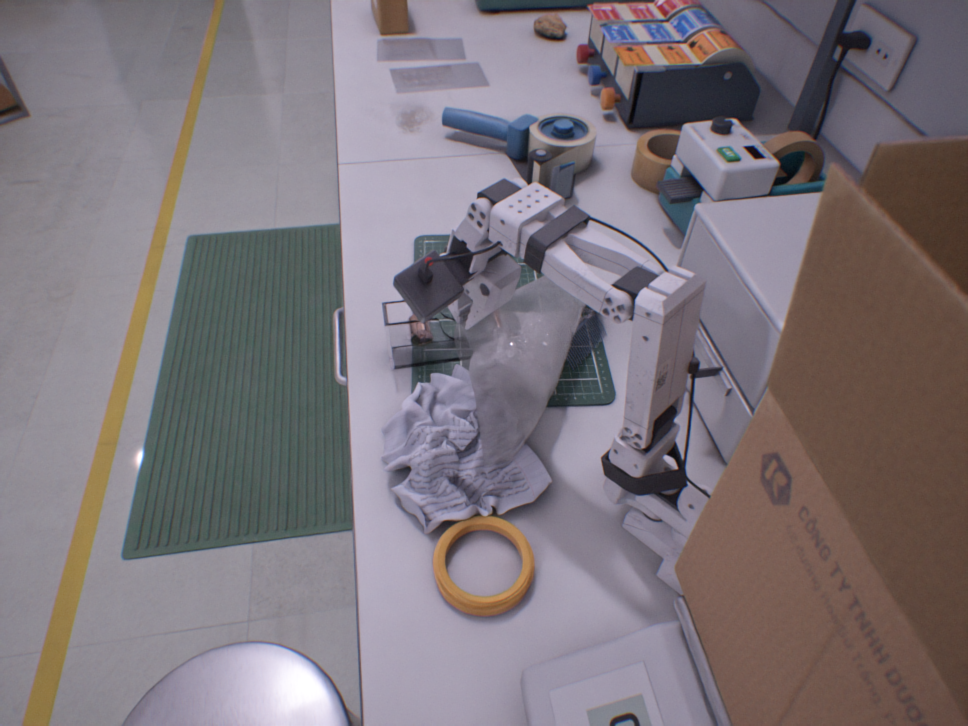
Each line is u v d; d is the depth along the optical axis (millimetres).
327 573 1468
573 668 475
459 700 509
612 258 494
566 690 469
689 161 867
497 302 589
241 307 2027
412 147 1056
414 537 601
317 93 2990
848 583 277
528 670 490
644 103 1074
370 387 719
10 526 1531
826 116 1101
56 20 3490
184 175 2524
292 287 2092
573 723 455
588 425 689
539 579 576
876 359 228
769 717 352
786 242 609
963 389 190
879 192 253
